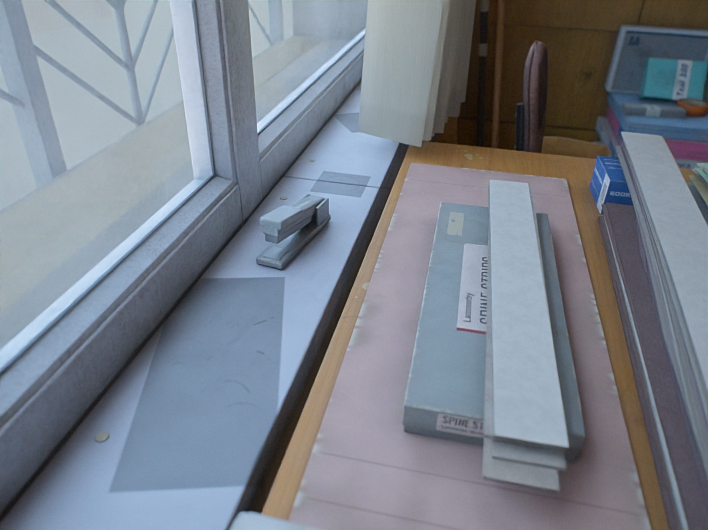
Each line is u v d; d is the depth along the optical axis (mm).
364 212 864
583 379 565
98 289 548
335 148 1081
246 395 541
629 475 471
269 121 957
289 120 996
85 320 517
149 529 425
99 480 459
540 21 2261
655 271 631
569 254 767
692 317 521
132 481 459
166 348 594
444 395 494
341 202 890
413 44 948
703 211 886
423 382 506
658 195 726
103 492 450
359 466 472
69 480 458
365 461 476
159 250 623
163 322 643
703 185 907
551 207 885
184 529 426
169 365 573
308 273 720
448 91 1037
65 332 499
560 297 622
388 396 539
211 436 499
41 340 483
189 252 674
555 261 684
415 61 960
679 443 466
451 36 991
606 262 760
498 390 465
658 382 525
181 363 576
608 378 568
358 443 492
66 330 501
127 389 544
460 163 1035
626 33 2155
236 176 788
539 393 463
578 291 694
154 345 598
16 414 435
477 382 508
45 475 462
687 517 413
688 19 2146
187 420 514
